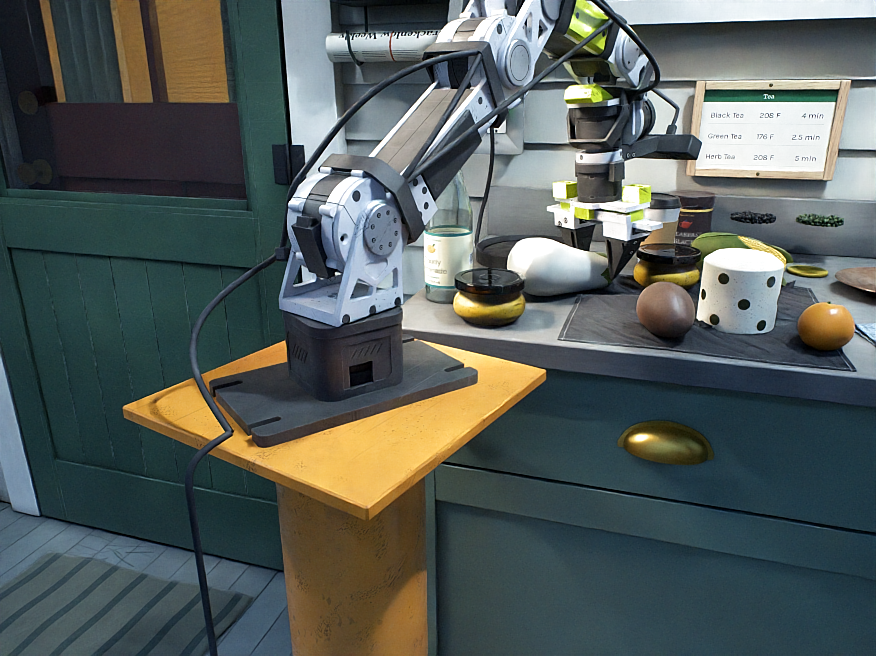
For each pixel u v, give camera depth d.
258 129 1.343
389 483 0.465
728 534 0.779
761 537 0.768
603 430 0.785
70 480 1.860
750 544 0.774
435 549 0.918
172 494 1.753
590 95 0.806
